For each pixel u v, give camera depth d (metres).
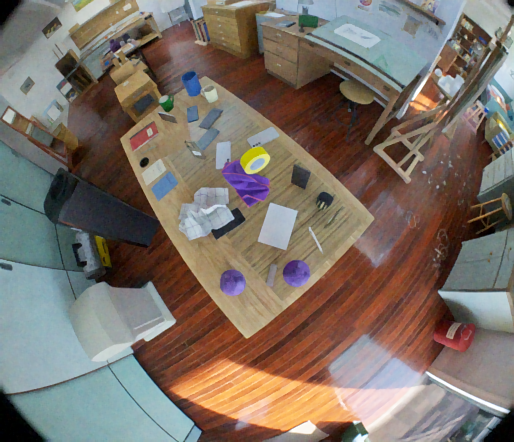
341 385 1.116
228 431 0.982
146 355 1.275
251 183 0.887
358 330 1.275
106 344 0.669
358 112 1.924
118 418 0.502
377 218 1.549
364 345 1.224
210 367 1.248
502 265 0.613
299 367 1.217
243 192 0.884
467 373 0.522
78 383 0.490
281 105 1.995
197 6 2.054
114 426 0.403
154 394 1.016
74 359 0.620
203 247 0.823
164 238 1.619
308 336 1.302
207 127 1.013
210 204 0.871
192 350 1.302
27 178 1.052
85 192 0.811
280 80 2.145
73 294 1.075
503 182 0.998
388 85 1.084
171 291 1.471
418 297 1.289
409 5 0.690
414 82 1.310
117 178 1.872
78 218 0.795
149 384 1.084
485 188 1.340
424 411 0.757
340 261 1.468
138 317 1.047
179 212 0.880
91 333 0.669
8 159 0.724
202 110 1.076
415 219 1.513
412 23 0.839
